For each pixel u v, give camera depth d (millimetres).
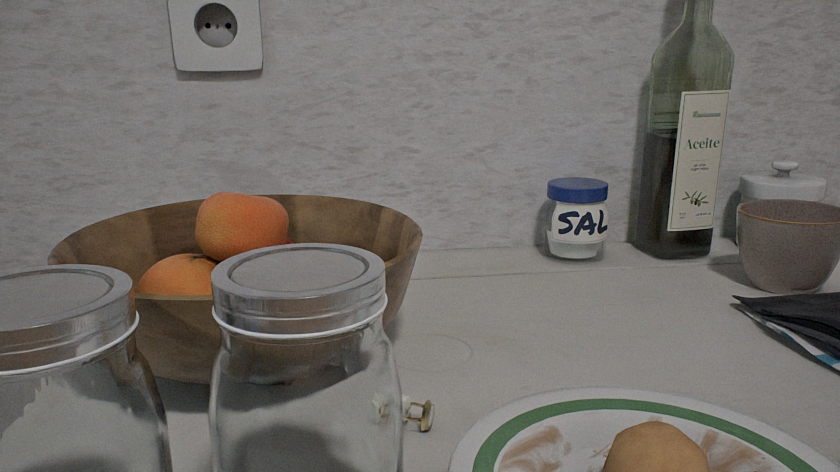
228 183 738
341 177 750
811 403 466
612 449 359
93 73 692
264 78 712
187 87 706
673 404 428
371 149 745
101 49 687
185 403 473
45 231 731
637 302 631
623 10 734
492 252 772
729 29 752
